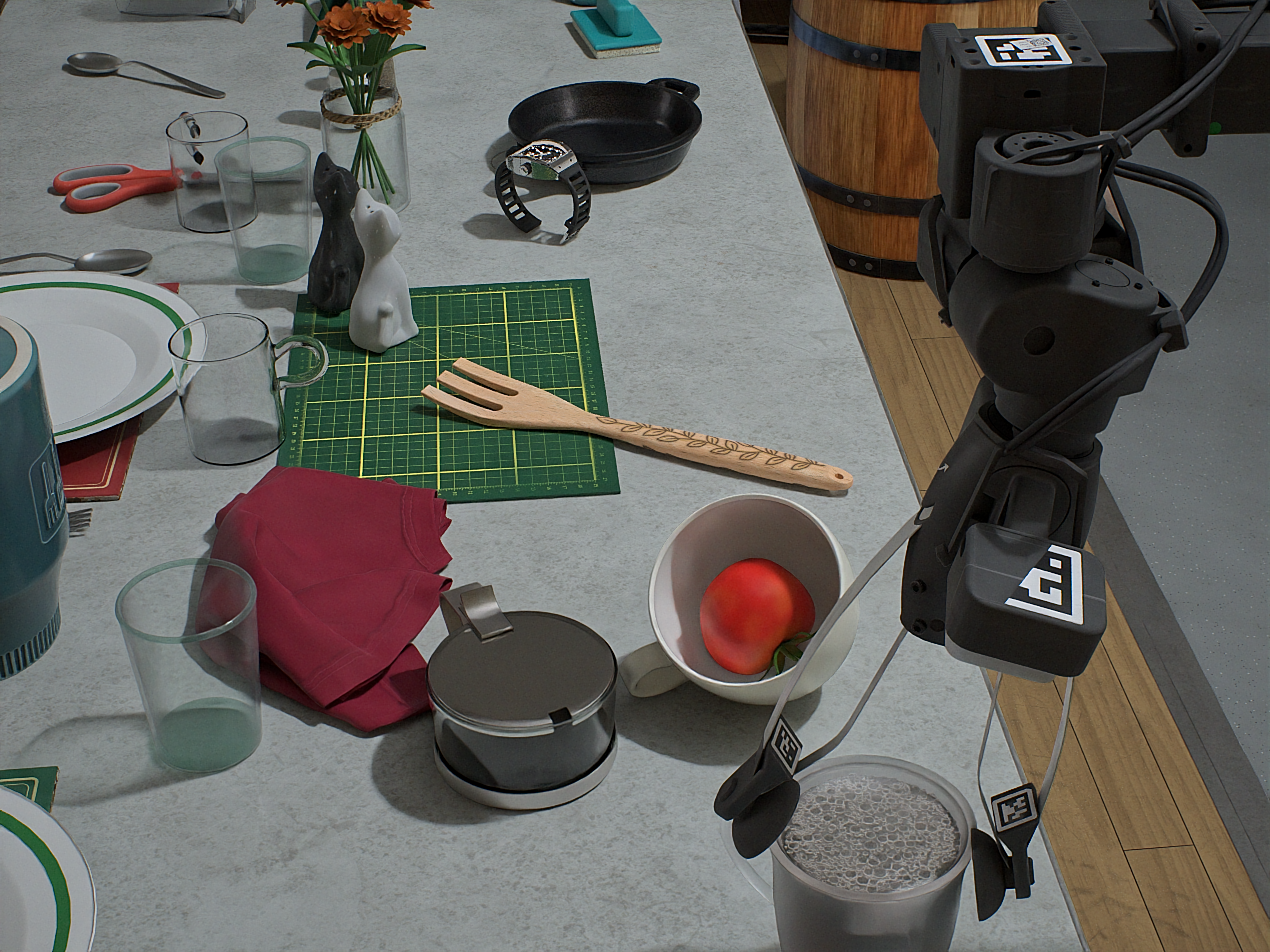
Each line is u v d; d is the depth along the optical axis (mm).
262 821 1043
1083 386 726
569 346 1460
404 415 1382
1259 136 3631
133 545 1259
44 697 1132
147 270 1581
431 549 1239
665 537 1258
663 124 1778
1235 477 2676
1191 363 2935
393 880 1006
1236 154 3565
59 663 1158
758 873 1006
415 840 1030
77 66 1931
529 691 1039
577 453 1337
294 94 1885
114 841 1032
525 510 1285
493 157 1754
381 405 1394
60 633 1182
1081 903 2018
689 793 1057
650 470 1323
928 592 802
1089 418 753
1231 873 2049
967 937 967
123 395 1379
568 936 972
